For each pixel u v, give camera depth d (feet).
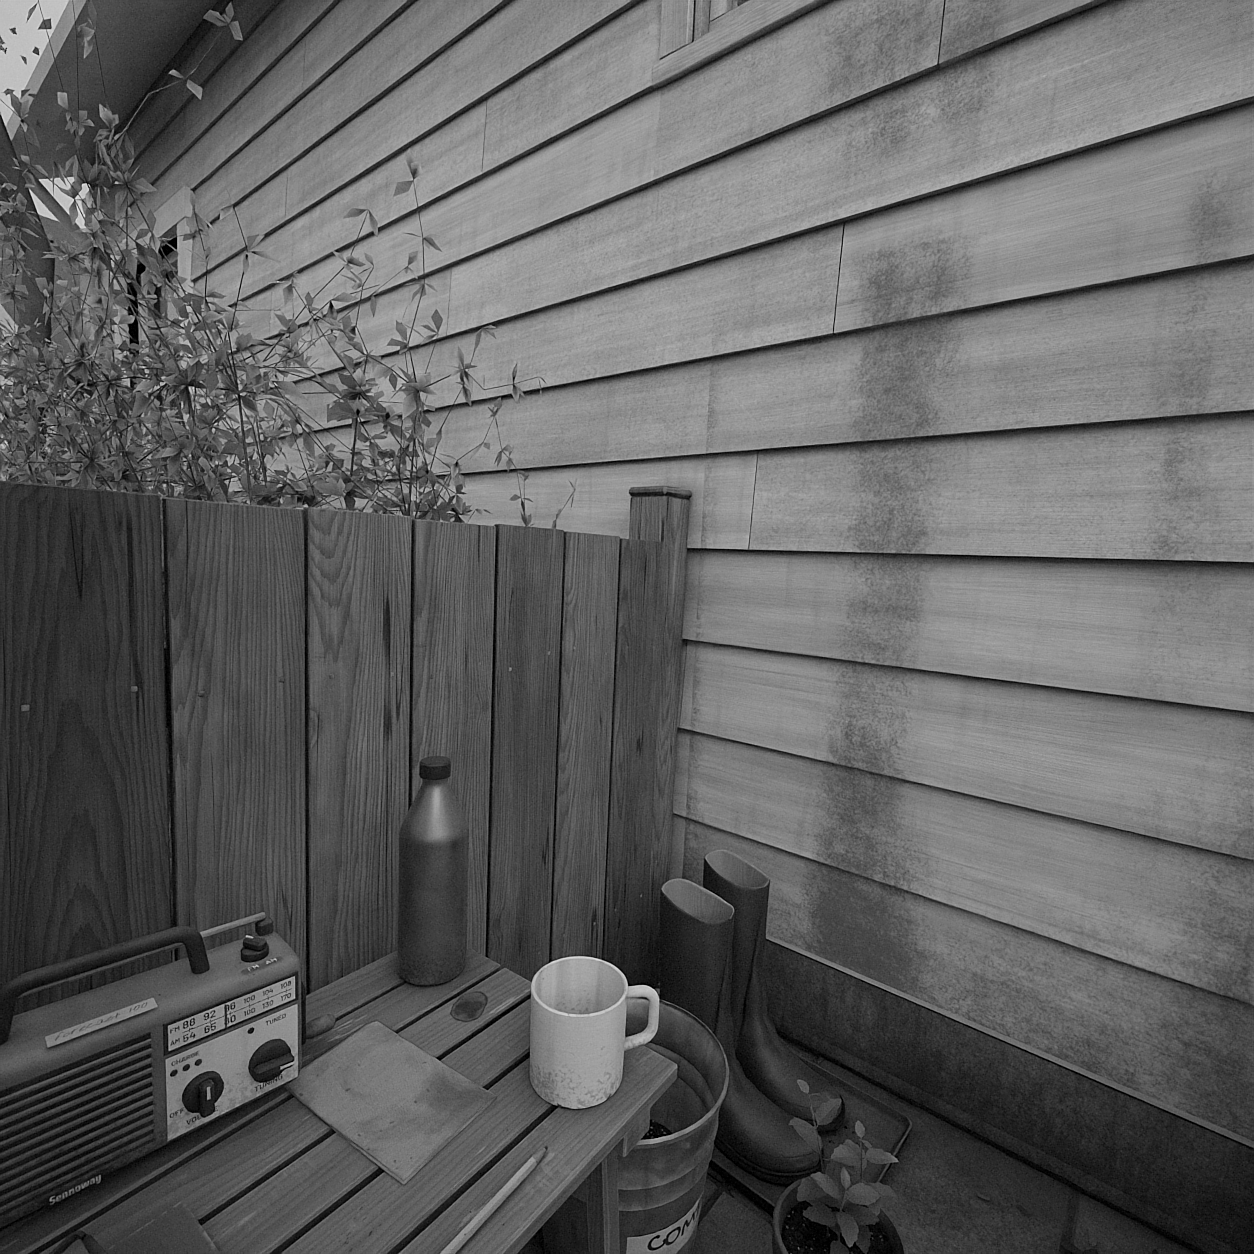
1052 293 3.219
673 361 4.595
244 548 2.408
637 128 4.719
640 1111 1.899
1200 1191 3.024
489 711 3.350
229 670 2.410
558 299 5.249
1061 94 3.151
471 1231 1.499
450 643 3.129
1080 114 3.103
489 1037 2.130
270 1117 1.796
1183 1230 3.070
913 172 3.570
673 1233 2.699
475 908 3.408
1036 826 3.387
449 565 3.082
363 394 3.941
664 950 3.642
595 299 5.061
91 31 2.794
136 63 9.882
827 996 4.122
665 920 3.622
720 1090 2.913
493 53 5.604
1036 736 3.357
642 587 4.192
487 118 5.708
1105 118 3.042
